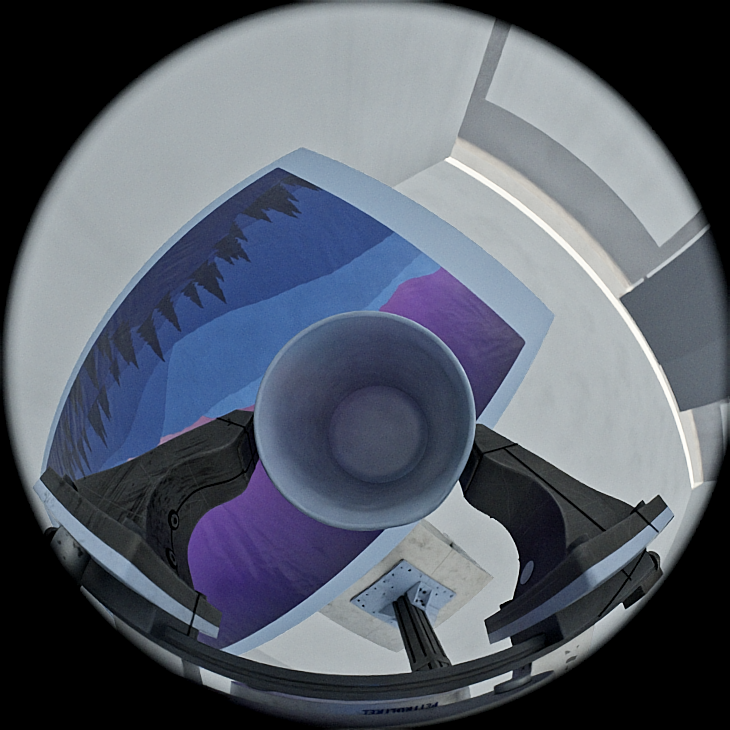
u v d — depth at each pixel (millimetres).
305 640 808
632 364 1371
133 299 414
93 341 381
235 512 334
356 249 464
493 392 410
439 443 112
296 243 461
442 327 434
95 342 380
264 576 307
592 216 1225
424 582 575
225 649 229
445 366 88
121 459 328
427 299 445
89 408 341
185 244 454
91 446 320
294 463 95
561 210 1420
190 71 204
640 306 1272
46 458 268
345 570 323
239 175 691
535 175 1354
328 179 519
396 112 926
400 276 454
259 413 85
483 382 414
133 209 440
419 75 724
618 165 722
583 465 1153
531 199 1560
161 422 359
